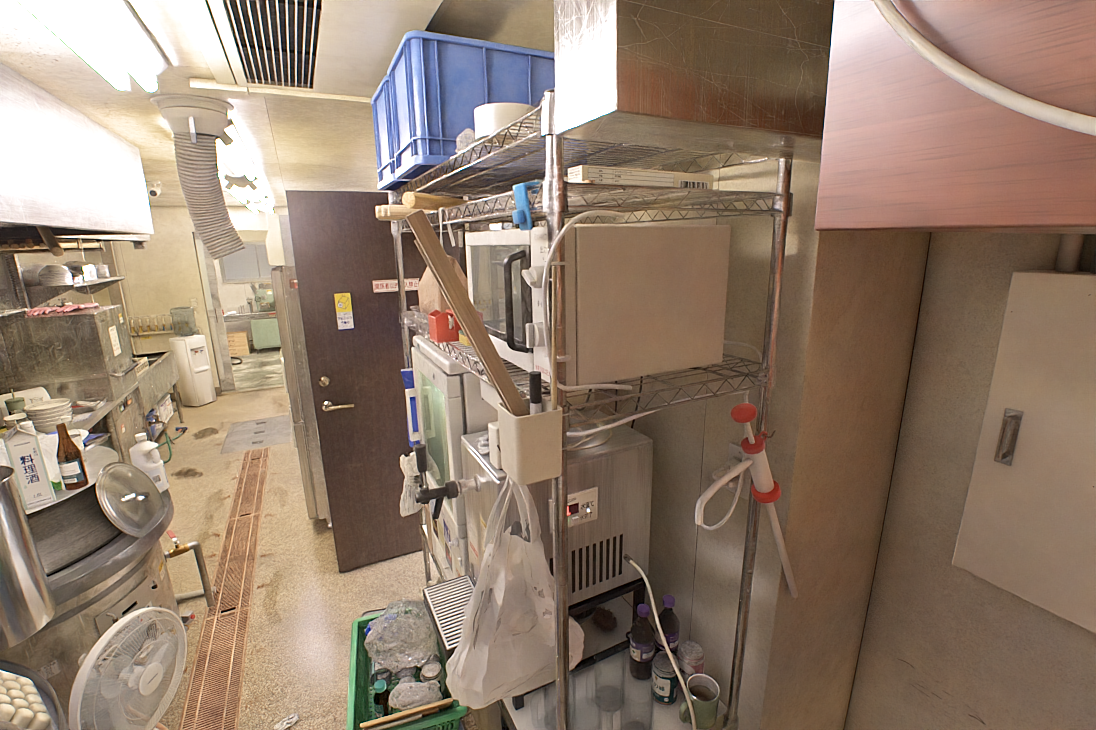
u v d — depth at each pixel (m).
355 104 1.702
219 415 5.441
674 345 0.873
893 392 1.134
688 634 1.391
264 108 1.814
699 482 1.273
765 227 0.997
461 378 1.265
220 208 1.867
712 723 1.141
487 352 0.635
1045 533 0.866
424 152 1.116
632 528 1.250
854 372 1.040
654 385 1.393
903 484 1.191
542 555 0.924
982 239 0.987
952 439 1.082
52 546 1.682
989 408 0.925
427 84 1.087
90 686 1.569
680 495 1.349
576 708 1.206
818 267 0.913
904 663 1.234
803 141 0.658
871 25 0.296
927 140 0.278
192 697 1.991
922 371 1.122
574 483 1.133
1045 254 0.900
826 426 1.033
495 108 0.810
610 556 1.235
